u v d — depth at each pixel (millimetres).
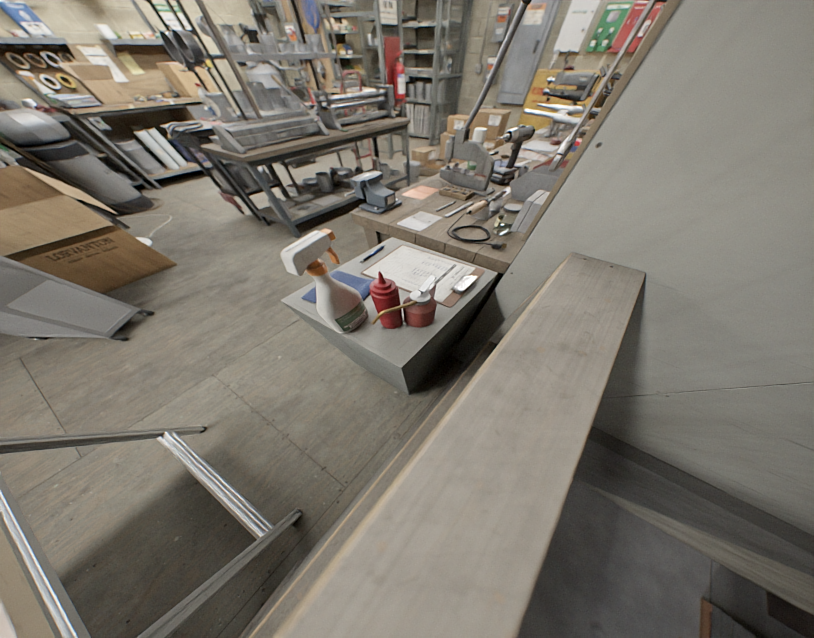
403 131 3645
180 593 790
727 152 244
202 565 832
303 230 2349
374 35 3955
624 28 2703
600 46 2845
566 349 287
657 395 658
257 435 1111
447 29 3086
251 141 1580
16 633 332
